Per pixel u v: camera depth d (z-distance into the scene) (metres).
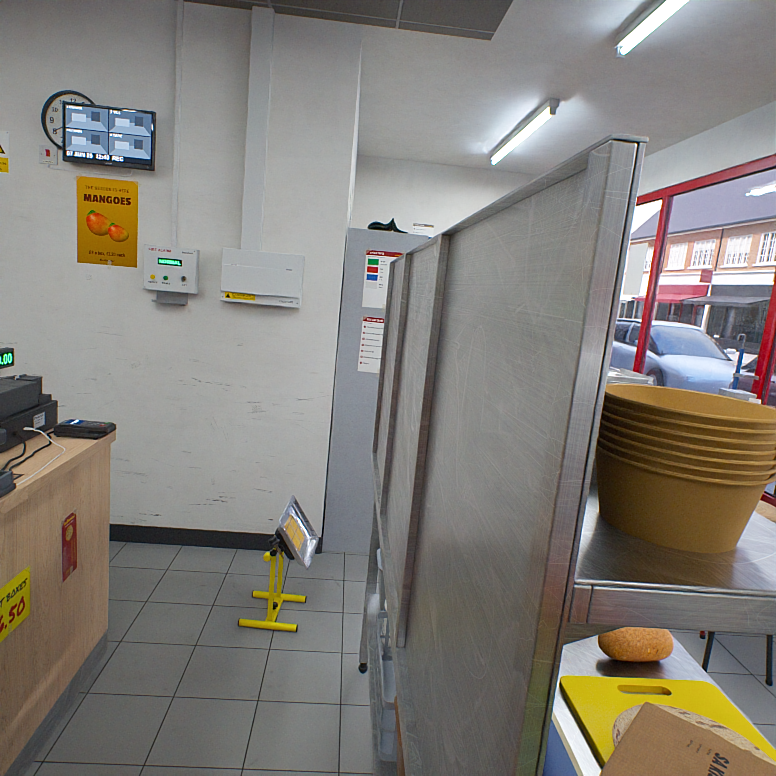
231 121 2.842
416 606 0.915
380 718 1.475
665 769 0.769
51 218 2.878
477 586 0.557
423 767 0.749
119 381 3.039
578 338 0.325
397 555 1.225
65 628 1.890
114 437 2.130
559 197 0.420
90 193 2.866
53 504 1.738
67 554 1.857
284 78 2.820
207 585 2.828
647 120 3.802
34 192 2.852
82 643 2.034
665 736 0.830
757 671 2.562
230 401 3.089
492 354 0.573
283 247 2.961
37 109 2.786
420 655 0.841
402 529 1.177
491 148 4.892
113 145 2.767
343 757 1.881
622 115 3.750
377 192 5.687
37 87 2.769
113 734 1.885
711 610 0.358
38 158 2.825
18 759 1.668
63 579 1.842
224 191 2.898
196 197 2.896
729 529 0.403
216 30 2.766
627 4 2.387
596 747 0.806
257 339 3.038
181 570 2.945
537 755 0.370
